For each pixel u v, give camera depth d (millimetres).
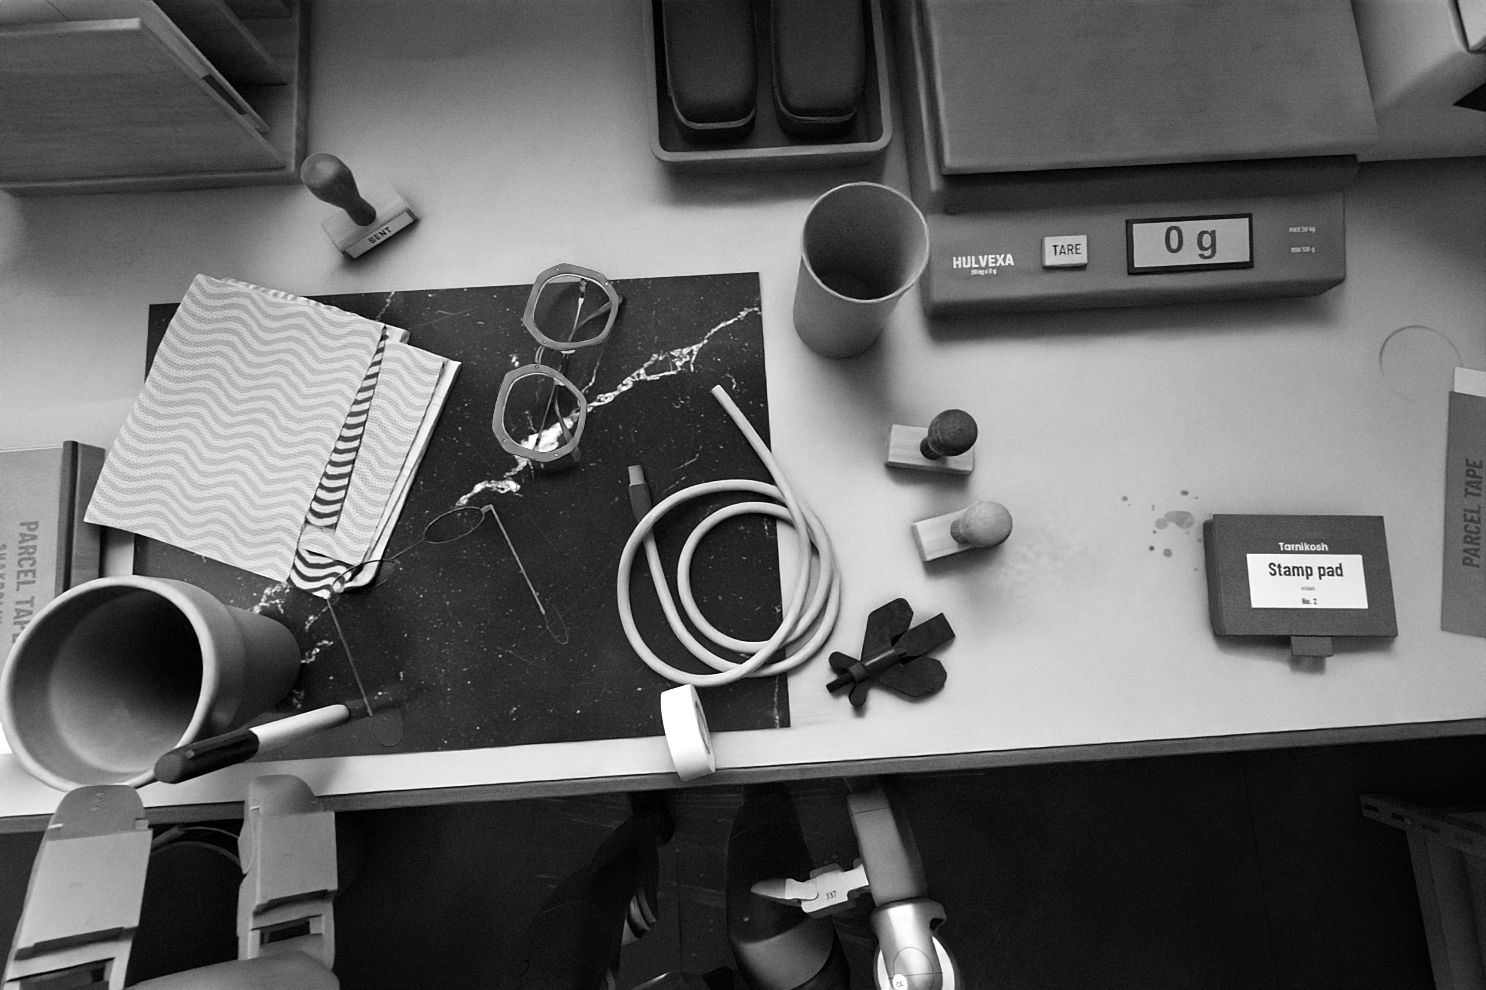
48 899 186
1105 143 390
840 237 403
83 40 338
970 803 1187
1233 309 451
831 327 394
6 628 389
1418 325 450
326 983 212
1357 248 458
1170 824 1185
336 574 412
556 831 1174
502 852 1168
